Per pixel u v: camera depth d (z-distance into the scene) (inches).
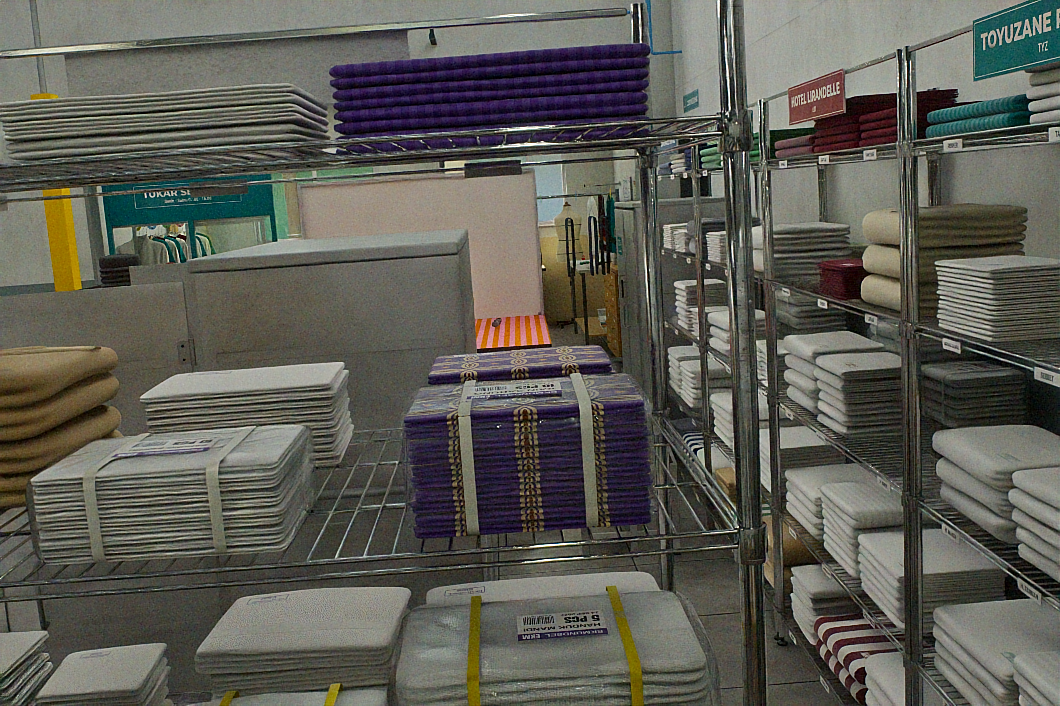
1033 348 75.84
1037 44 66.48
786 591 150.44
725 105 38.17
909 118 88.78
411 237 106.18
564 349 59.79
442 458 41.27
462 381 54.41
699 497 218.23
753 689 41.32
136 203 340.82
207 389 54.69
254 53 59.94
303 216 252.79
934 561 103.84
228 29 324.95
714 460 200.20
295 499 44.35
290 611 59.54
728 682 136.54
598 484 41.68
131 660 60.75
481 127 50.39
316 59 60.10
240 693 55.24
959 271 83.04
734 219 38.65
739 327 39.22
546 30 327.91
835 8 176.36
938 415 120.10
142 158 37.82
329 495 89.87
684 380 218.19
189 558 92.13
